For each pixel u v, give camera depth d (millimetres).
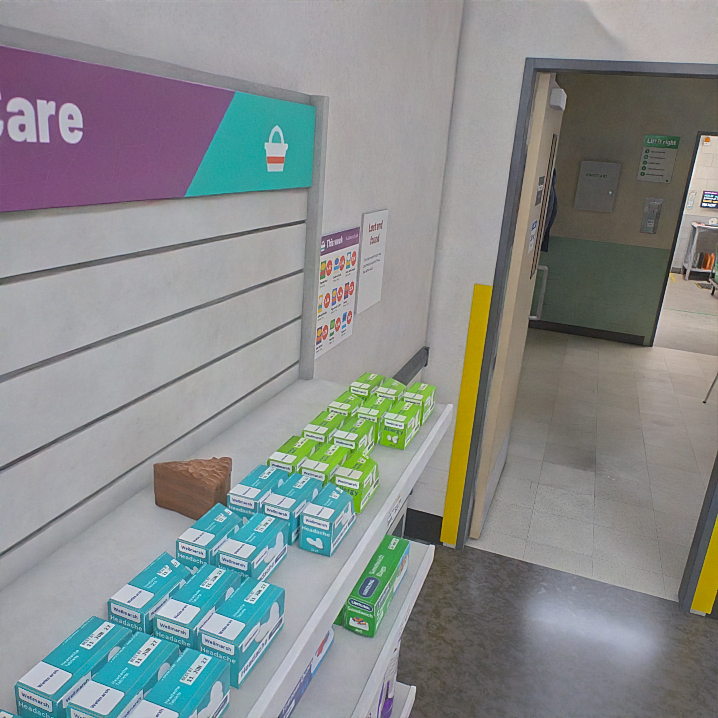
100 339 796
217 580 680
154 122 805
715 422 4773
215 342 1055
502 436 3342
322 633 721
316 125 1248
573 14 2265
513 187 2482
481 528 3120
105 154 736
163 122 822
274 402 1278
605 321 6715
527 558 2981
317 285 1358
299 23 1216
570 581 2843
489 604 2657
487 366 2710
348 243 1653
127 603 637
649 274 6449
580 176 6284
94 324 781
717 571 2616
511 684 2265
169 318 934
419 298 2529
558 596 2739
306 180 1252
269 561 760
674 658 2445
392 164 1904
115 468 868
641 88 6040
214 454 1054
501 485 3619
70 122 680
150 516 873
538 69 2373
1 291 647
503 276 2602
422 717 2105
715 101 5869
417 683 2237
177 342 953
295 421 1200
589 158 6351
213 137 931
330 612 737
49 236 692
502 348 2784
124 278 818
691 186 10951
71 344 751
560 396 5046
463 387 2777
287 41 1185
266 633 651
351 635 1160
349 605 1157
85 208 734
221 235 1016
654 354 6374
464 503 2922
